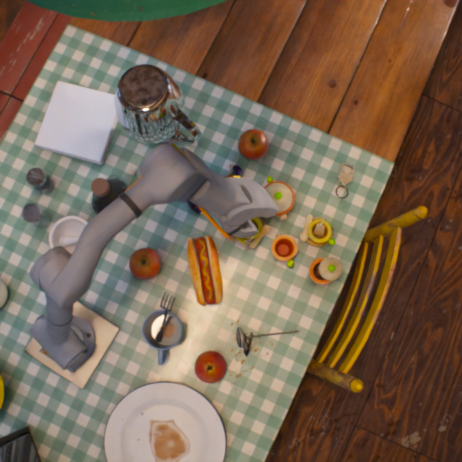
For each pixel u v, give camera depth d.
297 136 1.340
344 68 1.370
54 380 1.247
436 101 2.149
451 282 2.037
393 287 2.034
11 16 2.203
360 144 1.338
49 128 1.314
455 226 2.071
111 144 1.335
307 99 1.356
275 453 1.940
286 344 1.263
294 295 1.280
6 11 2.207
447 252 2.055
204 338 1.264
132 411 1.222
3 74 1.684
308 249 1.297
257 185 1.113
